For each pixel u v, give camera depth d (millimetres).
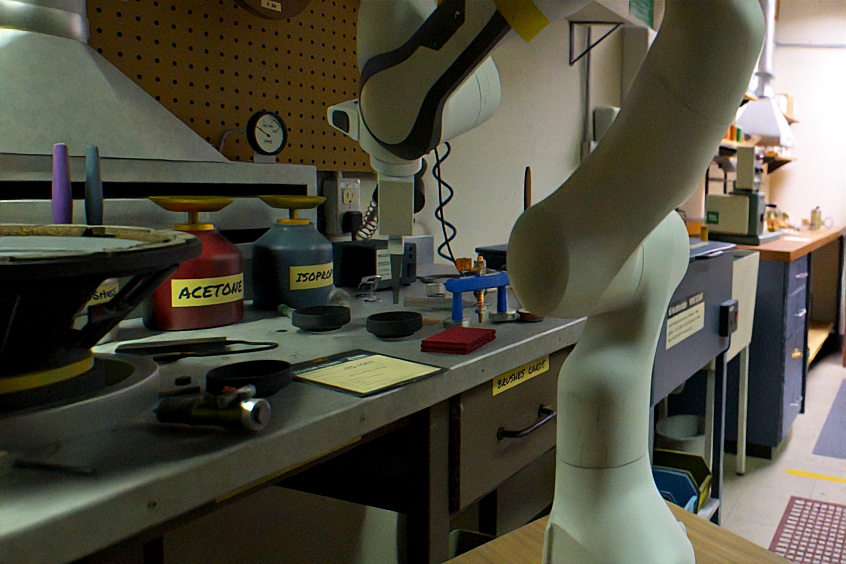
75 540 470
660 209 680
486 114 828
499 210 1998
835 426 3664
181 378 700
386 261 1287
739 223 3168
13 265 511
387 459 955
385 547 1631
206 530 1209
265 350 862
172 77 1086
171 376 744
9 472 505
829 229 4768
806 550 2401
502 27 682
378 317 984
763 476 2986
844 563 2341
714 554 860
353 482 996
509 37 705
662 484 2196
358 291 1206
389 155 830
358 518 1545
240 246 1106
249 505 1286
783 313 3105
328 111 843
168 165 993
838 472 3083
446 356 890
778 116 4282
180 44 1095
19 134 824
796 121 5242
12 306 567
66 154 812
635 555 691
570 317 682
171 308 916
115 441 576
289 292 1079
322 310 1008
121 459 544
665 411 3045
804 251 3414
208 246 946
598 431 712
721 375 2301
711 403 2469
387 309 1139
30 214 842
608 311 737
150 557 1037
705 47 625
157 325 915
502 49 1968
